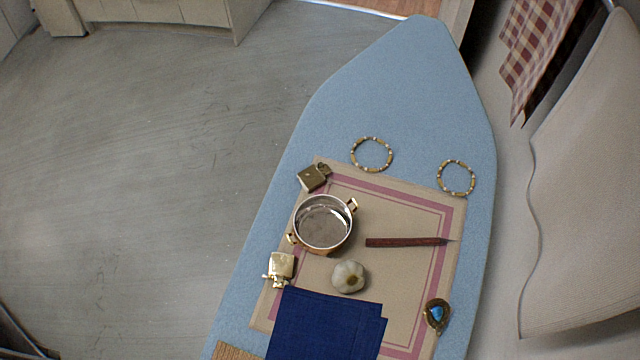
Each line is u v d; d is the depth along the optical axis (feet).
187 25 6.587
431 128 2.046
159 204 5.007
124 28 7.109
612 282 0.449
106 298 4.313
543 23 1.113
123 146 5.516
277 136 5.510
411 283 1.635
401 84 2.207
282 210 1.823
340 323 1.544
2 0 6.128
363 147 1.988
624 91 0.506
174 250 4.681
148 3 5.904
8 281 4.269
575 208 0.738
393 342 1.508
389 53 2.344
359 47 6.437
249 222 4.872
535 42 1.214
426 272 1.657
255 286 1.644
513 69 1.429
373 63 2.295
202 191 5.097
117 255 4.626
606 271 0.478
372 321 1.551
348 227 1.756
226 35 6.597
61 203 5.022
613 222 0.539
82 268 4.505
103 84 6.287
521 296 0.840
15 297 4.147
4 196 5.097
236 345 1.511
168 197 5.058
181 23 6.569
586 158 0.674
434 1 7.290
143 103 5.947
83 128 5.762
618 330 0.612
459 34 3.095
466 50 4.915
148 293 4.384
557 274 0.701
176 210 4.961
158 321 4.207
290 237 1.753
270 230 1.774
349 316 1.558
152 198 5.053
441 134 2.027
